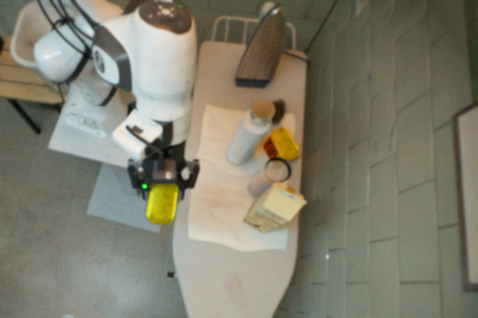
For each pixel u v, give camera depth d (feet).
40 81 5.188
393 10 2.729
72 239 6.071
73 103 3.357
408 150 2.294
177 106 1.474
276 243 3.101
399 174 2.353
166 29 1.224
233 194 3.225
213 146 3.349
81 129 3.533
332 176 3.389
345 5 3.663
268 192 2.600
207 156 3.324
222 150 3.337
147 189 2.029
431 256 1.961
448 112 1.987
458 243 1.789
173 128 1.546
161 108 1.467
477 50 1.832
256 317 2.950
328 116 3.695
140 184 2.016
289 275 3.031
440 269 1.883
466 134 1.807
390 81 2.623
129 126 1.574
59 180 6.351
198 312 2.969
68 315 5.747
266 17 2.732
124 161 3.466
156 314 5.727
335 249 3.122
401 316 2.136
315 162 3.875
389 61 2.674
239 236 3.125
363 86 3.025
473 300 1.656
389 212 2.404
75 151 3.504
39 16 4.657
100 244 6.039
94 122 3.350
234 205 3.198
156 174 1.610
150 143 1.488
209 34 4.819
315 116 4.076
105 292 5.833
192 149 3.348
